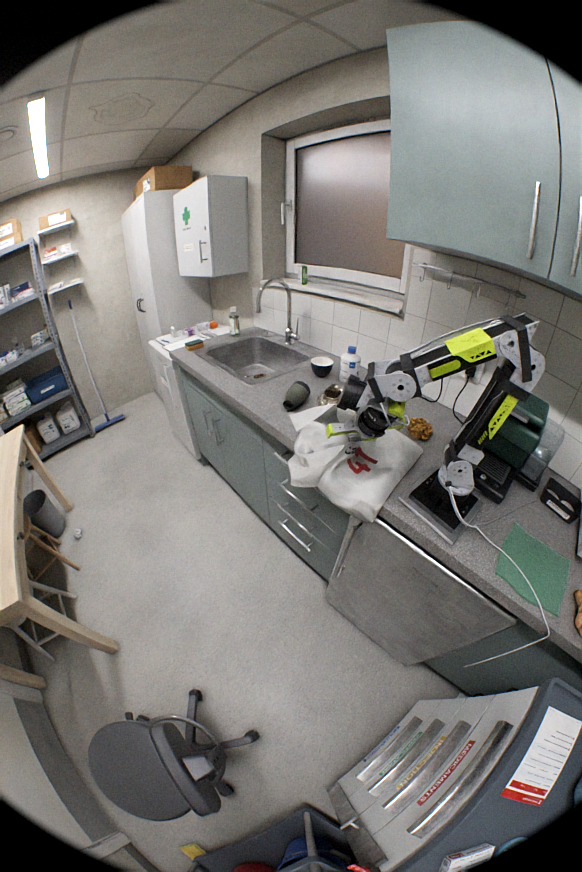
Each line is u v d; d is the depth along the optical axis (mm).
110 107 431
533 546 493
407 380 431
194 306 1904
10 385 1577
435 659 784
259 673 964
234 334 1511
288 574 1374
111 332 2221
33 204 983
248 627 1141
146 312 1955
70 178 1059
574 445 600
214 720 763
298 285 1254
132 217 1426
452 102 199
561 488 578
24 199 887
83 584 1191
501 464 665
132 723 396
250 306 1641
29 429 1779
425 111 256
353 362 1011
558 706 188
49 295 1584
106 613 1091
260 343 1528
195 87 495
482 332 371
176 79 389
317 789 505
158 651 991
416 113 273
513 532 533
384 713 785
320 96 534
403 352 1017
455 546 527
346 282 1236
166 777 281
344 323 1171
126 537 1483
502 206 309
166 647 1015
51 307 1655
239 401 970
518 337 316
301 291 1273
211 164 1190
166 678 891
